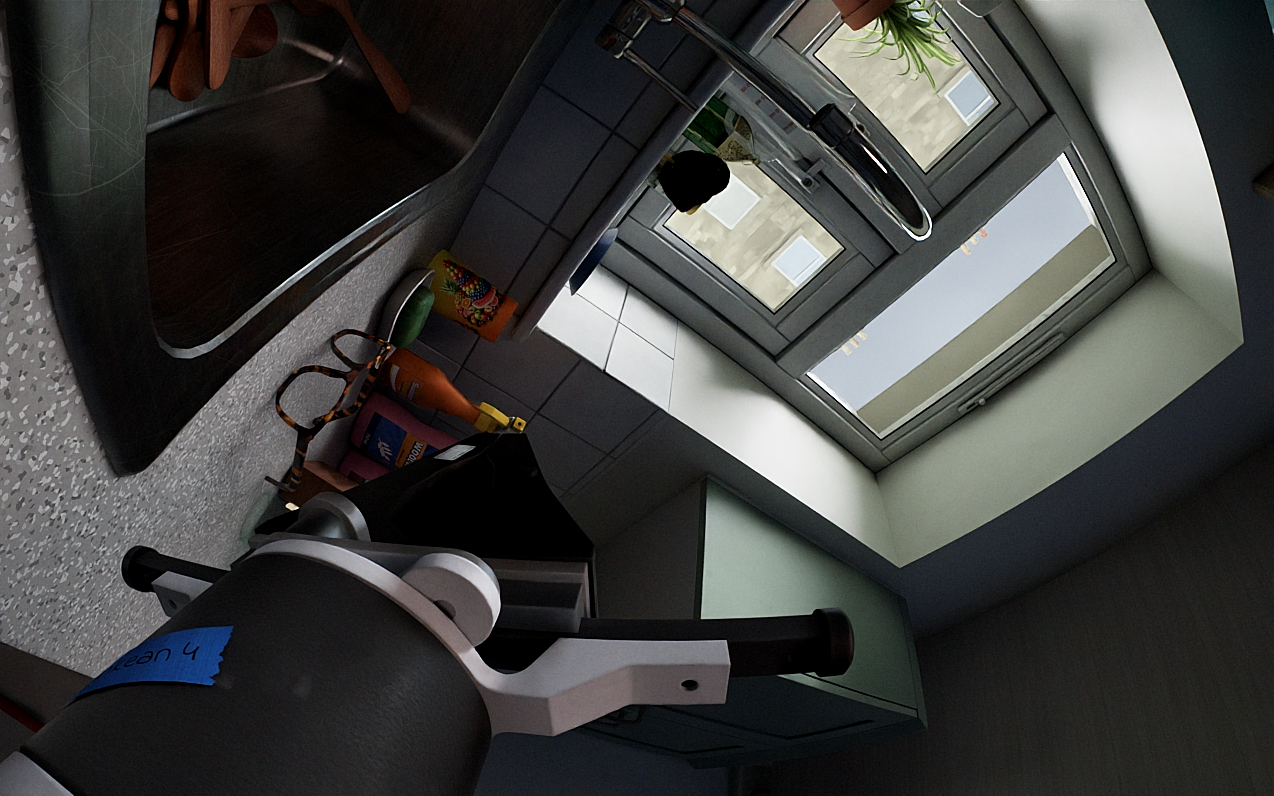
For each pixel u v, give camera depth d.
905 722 0.830
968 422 1.011
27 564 0.096
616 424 0.815
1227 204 0.332
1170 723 0.511
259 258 0.228
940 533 0.938
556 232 0.604
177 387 0.169
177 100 0.208
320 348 0.356
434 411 0.865
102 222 0.085
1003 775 0.781
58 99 0.050
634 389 0.762
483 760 0.064
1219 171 0.313
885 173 0.257
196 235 0.204
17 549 0.089
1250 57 0.212
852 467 1.131
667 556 0.813
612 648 0.076
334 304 0.332
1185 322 0.564
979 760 0.860
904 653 0.912
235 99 0.262
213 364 0.194
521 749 1.064
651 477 0.892
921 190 0.738
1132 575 0.763
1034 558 0.910
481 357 0.762
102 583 0.154
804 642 0.076
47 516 0.104
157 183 0.195
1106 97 0.443
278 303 0.234
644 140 0.507
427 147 0.397
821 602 0.835
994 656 1.001
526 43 0.352
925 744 1.018
